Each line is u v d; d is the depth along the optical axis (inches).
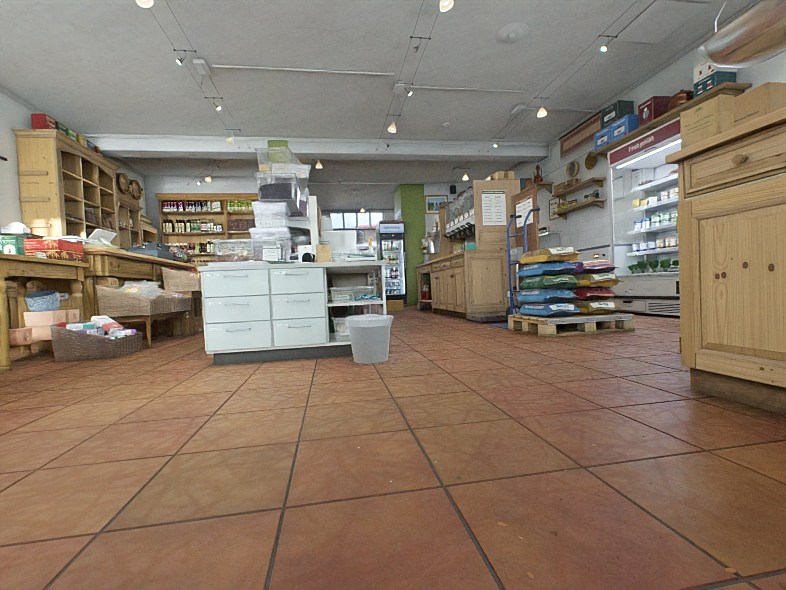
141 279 164.80
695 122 52.08
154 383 74.61
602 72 183.82
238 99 193.45
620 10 141.89
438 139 257.91
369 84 184.99
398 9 136.21
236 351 90.85
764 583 20.00
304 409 53.56
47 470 37.62
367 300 96.27
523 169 312.51
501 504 28.24
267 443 41.90
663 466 32.81
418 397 56.85
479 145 266.63
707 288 49.39
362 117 219.93
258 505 29.61
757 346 43.89
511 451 37.10
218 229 306.12
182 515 28.72
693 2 139.26
